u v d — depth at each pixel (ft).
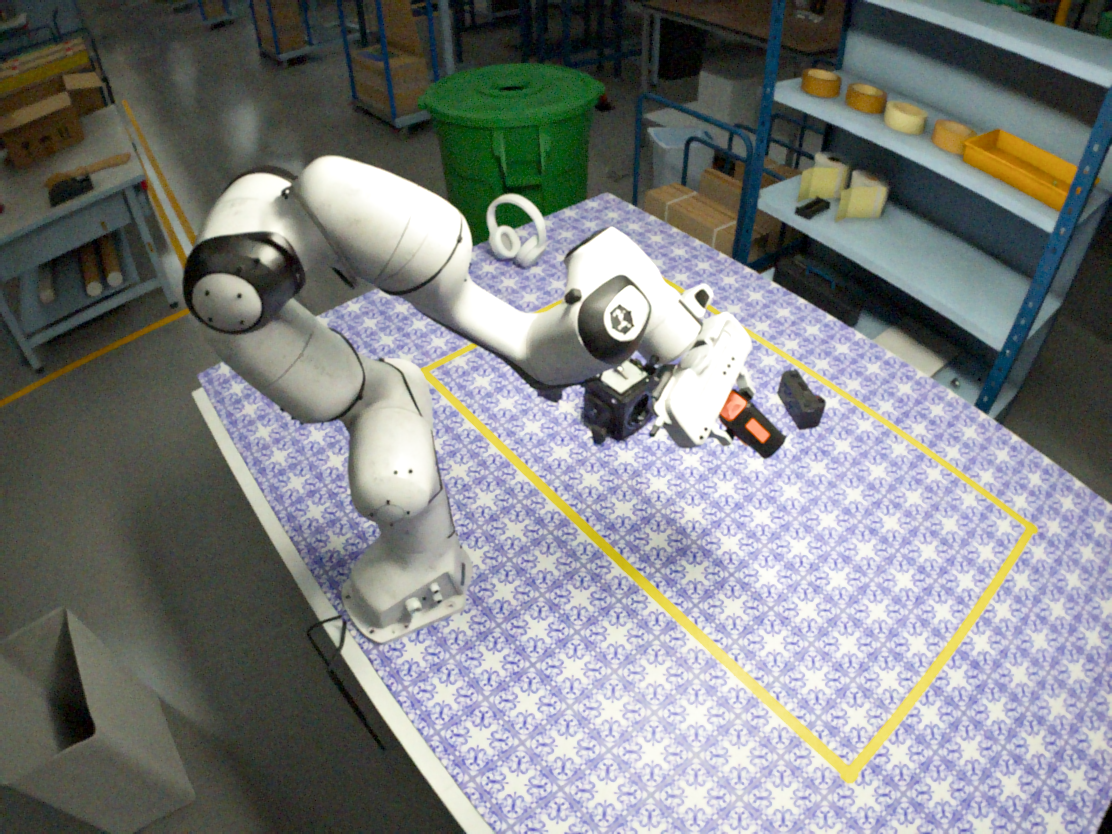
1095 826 2.478
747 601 3.541
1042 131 4.658
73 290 9.411
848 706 3.082
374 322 5.338
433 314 2.450
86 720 5.251
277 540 3.899
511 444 4.387
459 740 3.059
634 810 2.802
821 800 2.764
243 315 1.970
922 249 5.668
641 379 4.229
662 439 4.384
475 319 2.598
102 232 8.737
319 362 2.465
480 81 8.552
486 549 3.830
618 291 2.484
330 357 2.504
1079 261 4.891
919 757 2.851
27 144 9.091
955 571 3.580
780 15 5.009
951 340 6.474
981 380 6.055
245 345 2.294
